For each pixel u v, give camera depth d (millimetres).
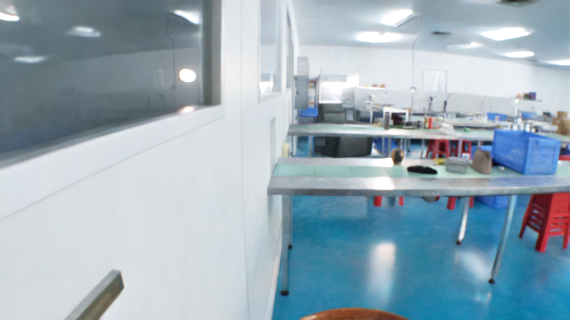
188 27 1102
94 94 1169
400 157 2419
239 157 1089
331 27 7461
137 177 398
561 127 8449
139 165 404
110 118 1185
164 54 1126
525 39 6034
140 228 402
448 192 1846
